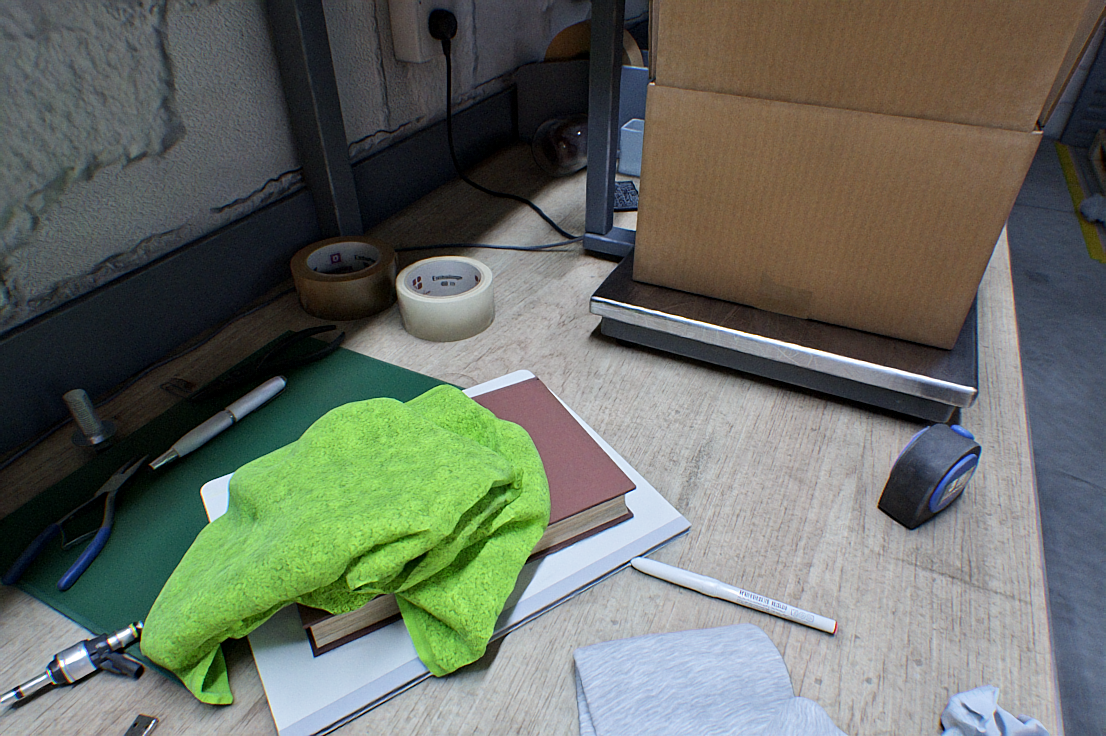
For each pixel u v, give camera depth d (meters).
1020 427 0.626
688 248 0.660
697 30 0.548
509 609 0.457
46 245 0.582
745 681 0.403
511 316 0.764
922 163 0.539
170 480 0.553
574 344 0.722
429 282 0.772
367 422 0.476
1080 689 1.369
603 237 0.850
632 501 0.536
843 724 0.408
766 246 0.627
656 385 0.668
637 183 1.082
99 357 0.633
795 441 0.607
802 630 0.458
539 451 0.532
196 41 0.656
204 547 0.459
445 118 1.040
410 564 0.407
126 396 0.643
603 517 0.512
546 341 0.726
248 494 0.447
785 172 0.585
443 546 0.396
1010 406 0.650
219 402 0.632
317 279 0.728
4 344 0.557
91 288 0.626
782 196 0.597
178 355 0.691
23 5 0.523
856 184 0.567
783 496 0.554
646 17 1.705
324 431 0.470
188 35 0.647
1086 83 3.852
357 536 0.369
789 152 0.575
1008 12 0.462
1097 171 3.628
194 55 0.658
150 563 0.489
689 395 0.656
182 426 0.605
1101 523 1.716
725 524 0.530
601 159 0.798
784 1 0.511
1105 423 2.024
